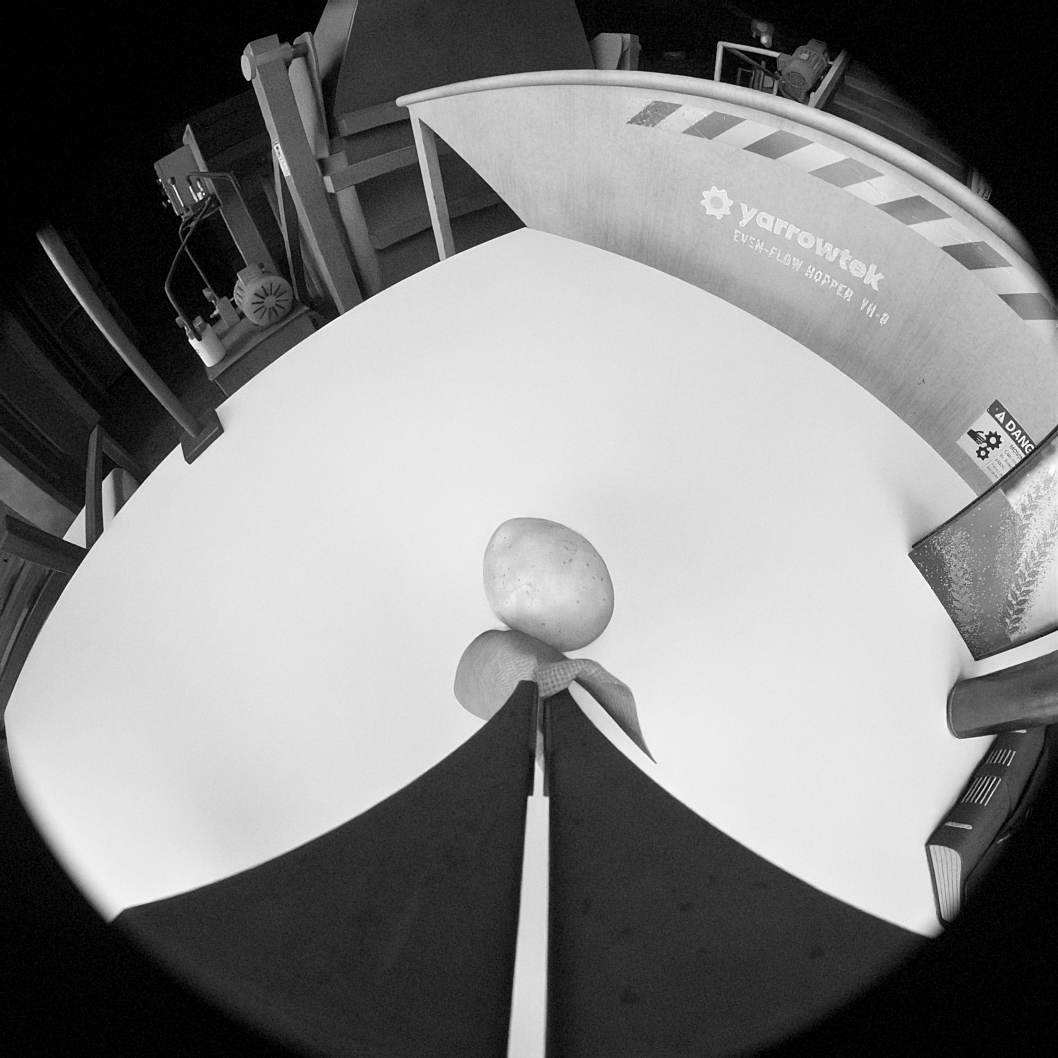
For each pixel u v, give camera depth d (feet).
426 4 1.240
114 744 0.622
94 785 0.536
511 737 0.201
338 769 0.658
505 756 0.180
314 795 0.627
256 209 6.372
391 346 1.264
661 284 1.396
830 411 1.036
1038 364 0.509
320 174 2.879
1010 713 0.339
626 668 0.737
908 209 0.657
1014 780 0.296
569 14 1.891
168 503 1.024
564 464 0.969
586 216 1.923
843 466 0.931
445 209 2.822
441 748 0.681
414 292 1.454
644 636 0.764
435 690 0.737
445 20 1.516
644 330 1.227
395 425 1.071
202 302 7.789
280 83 1.245
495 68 2.352
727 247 1.491
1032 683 0.297
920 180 0.515
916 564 0.759
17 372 2.734
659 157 1.307
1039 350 0.475
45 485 2.973
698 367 1.129
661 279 1.419
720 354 1.162
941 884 0.300
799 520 0.860
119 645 0.778
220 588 0.861
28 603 1.018
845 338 1.347
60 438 4.192
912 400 1.223
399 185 3.066
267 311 3.220
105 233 6.365
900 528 0.824
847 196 0.836
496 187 2.135
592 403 1.063
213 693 0.726
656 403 1.056
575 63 2.688
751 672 0.707
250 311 3.063
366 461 1.017
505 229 4.539
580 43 2.394
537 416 1.050
